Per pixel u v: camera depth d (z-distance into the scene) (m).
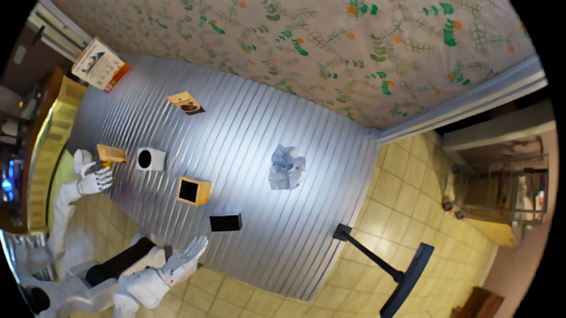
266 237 0.598
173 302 1.303
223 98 0.643
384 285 1.323
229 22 0.355
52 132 1.008
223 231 0.603
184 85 0.659
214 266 0.586
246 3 0.278
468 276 1.254
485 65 0.109
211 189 0.613
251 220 0.603
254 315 1.305
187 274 1.063
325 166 0.620
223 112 0.638
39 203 1.045
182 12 0.332
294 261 0.601
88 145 0.630
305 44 0.360
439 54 0.183
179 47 0.539
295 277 0.594
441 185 1.415
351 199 0.609
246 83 0.648
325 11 0.242
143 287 0.290
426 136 1.464
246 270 0.586
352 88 0.450
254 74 0.602
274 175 0.602
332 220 0.615
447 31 0.129
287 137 0.629
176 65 0.661
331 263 0.587
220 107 0.640
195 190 0.604
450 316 1.161
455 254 1.322
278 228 0.601
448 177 1.423
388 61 0.286
